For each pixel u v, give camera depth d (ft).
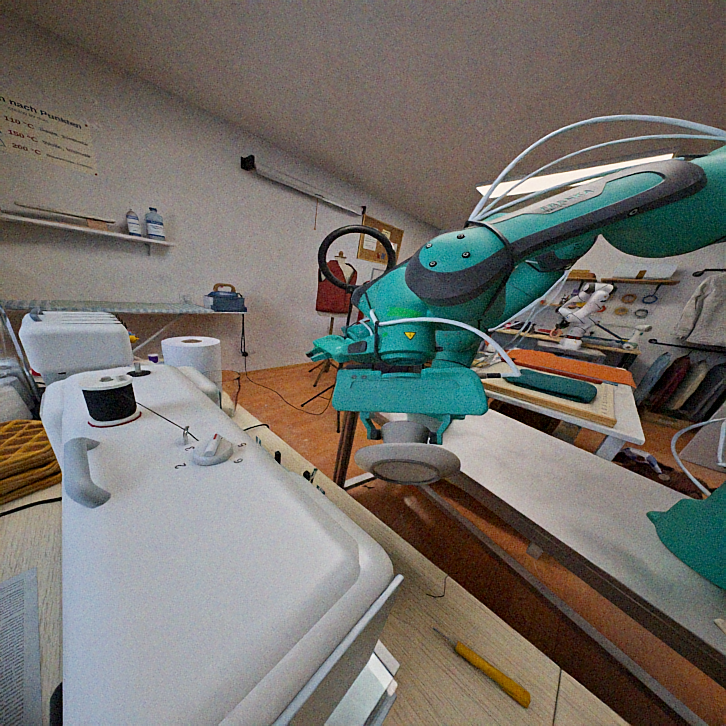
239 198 6.489
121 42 4.010
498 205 8.940
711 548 1.236
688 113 4.219
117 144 4.817
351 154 6.602
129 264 5.582
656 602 1.099
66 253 4.917
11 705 0.675
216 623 0.301
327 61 3.961
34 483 1.288
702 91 3.799
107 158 4.801
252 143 6.223
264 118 5.513
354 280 7.616
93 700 0.245
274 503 0.473
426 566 1.136
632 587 1.150
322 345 2.382
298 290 8.705
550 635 2.527
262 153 6.444
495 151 5.821
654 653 2.474
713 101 3.947
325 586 0.354
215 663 0.271
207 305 6.366
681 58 3.360
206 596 0.325
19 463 1.190
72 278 5.097
